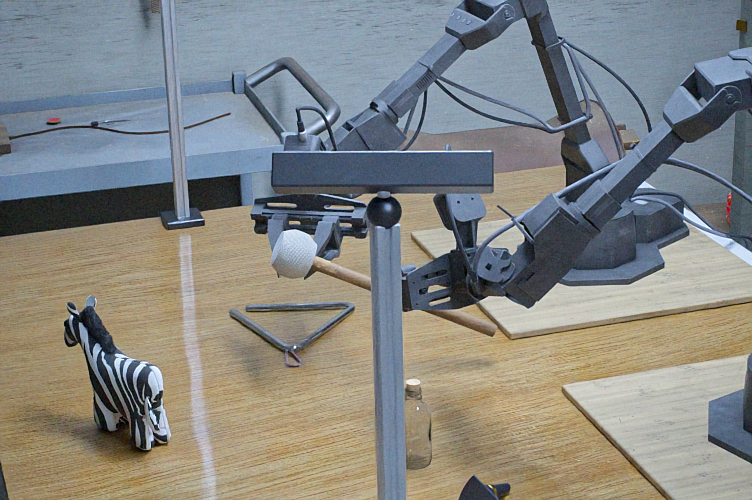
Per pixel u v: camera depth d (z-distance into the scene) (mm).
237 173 2850
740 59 1778
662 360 2130
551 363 2131
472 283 1855
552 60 2282
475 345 2189
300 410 2025
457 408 2018
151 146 2951
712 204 3657
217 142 2963
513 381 2084
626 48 3521
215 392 2078
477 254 1829
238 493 1838
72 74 3221
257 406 2038
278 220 2115
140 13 3216
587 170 2374
